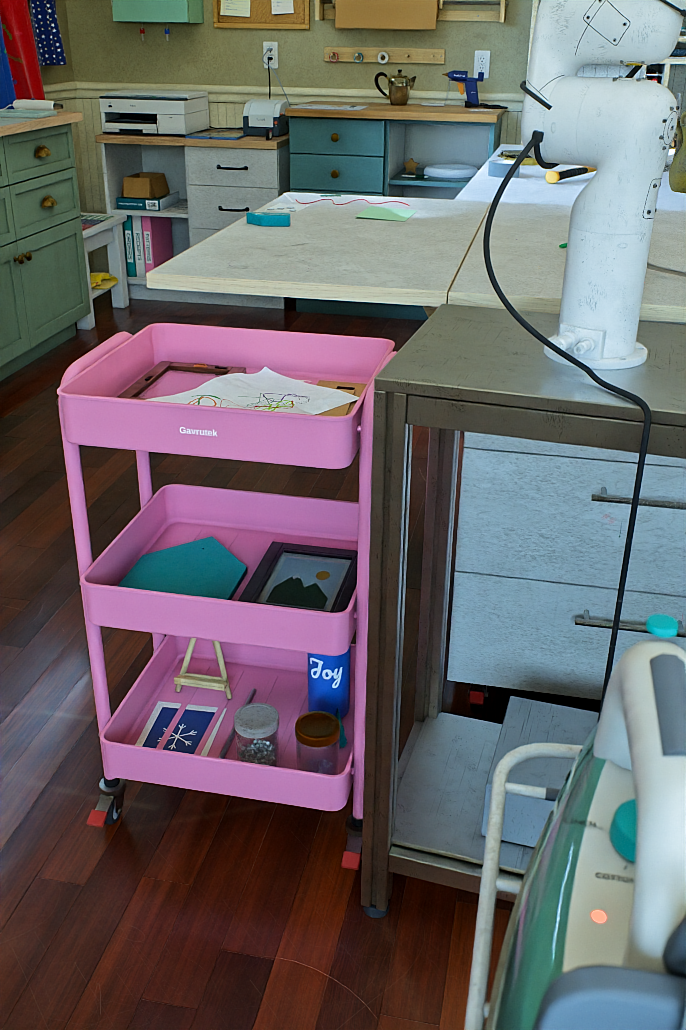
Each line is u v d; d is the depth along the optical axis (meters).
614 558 1.712
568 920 0.367
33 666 2.100
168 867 1.608
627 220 1.114
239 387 1.528
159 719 1.725
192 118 4.502
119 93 4.479
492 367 1.179
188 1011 1.375
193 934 1.491
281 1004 1.387
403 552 1.256
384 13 4.368
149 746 1.661
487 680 1.875
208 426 1.283
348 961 1.451
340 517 1.703
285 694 1.795
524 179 3.059
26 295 3.727
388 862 1.465
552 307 1.520
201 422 1.282
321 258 1.747
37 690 2.025
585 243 1.140
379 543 1.233
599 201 1.112
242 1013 1.373
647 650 0.407
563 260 1.758
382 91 4.467
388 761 1.379
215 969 1.436
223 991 1.404
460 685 2.060
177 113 4.406
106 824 1.692
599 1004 0.284
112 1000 1.389
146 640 2.194
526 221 2.101
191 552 1.643
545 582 1.759
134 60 4.777
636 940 0.309
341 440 1.257
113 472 3.003
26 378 3.773
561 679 1.840
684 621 1.737
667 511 1.655
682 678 0.382
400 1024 1.361
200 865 1.613
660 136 1.072
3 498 2.831
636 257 1.138
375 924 1.512
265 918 1.519
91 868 1.604
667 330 1.332
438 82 4.547
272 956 1.457
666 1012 0.280
